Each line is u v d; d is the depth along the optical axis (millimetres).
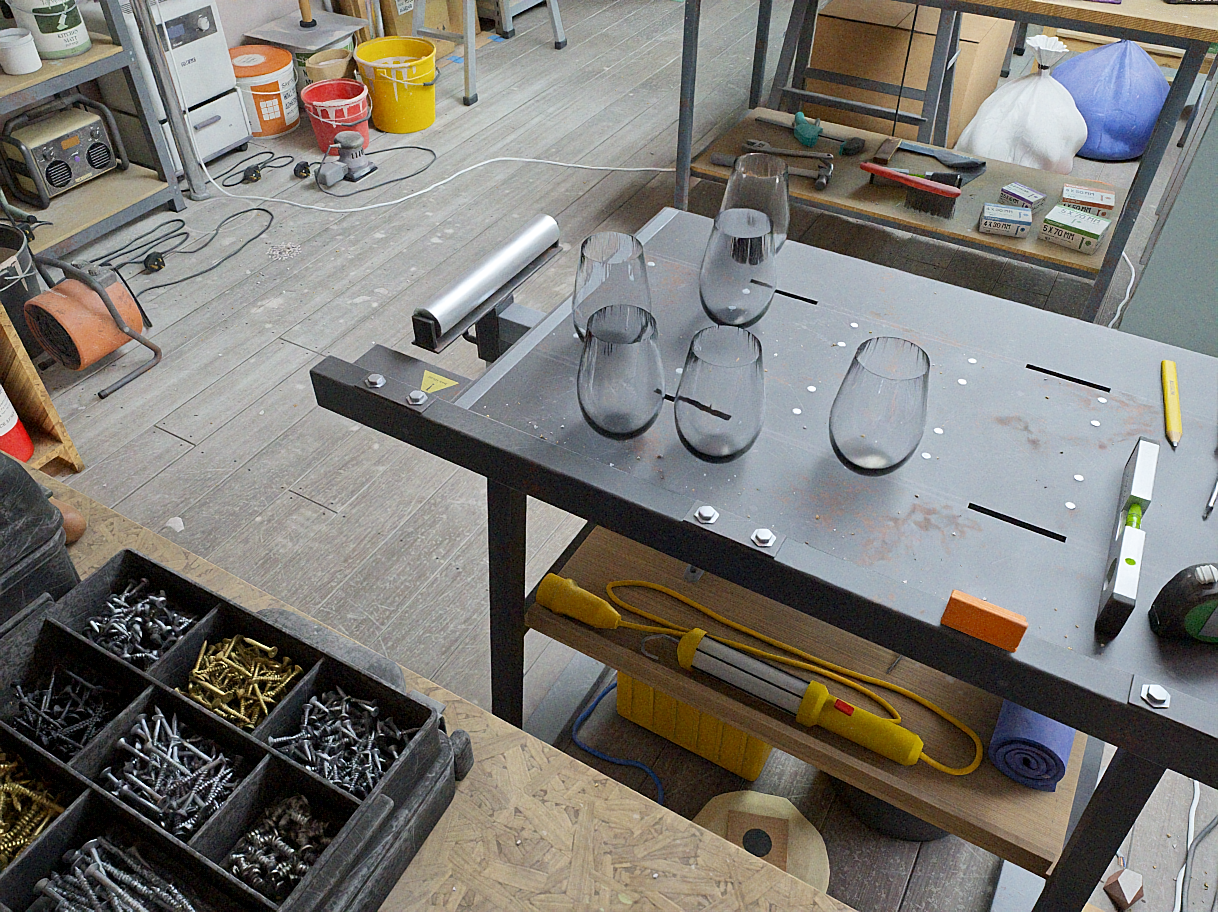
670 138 3317
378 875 619
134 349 2399
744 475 940
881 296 1177
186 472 2068
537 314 1173
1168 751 727
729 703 1113
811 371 1064
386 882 637
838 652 1197
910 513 902
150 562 729
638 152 3235
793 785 1531
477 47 3950
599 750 1577
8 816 608
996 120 2970
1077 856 900
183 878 596
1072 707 750
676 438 980
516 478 950
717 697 1119
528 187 3047
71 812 588
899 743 1057
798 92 2982
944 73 2897
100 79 2891
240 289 2603
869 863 1439
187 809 601
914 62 3121
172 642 700
